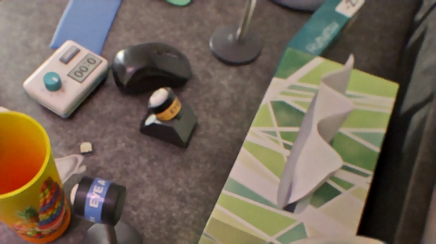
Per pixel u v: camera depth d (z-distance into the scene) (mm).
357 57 471
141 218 388
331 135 298
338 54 473
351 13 424
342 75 303
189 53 473
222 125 432
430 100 325
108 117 436
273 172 323
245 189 316
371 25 492
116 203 240
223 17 497
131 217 388
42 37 483
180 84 446
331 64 369
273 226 304
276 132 338
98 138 425
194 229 383
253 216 307
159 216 388
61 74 429
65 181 404
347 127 340
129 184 403
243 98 447
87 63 435
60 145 421
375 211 329
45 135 275
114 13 498
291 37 484
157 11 501
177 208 392
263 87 453
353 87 358
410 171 300
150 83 433
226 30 477
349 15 423
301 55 373
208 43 480
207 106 442
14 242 377
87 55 439
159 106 381
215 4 507
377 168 372
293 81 360
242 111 439
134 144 422
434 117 314
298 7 494
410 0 510
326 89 293
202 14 499
